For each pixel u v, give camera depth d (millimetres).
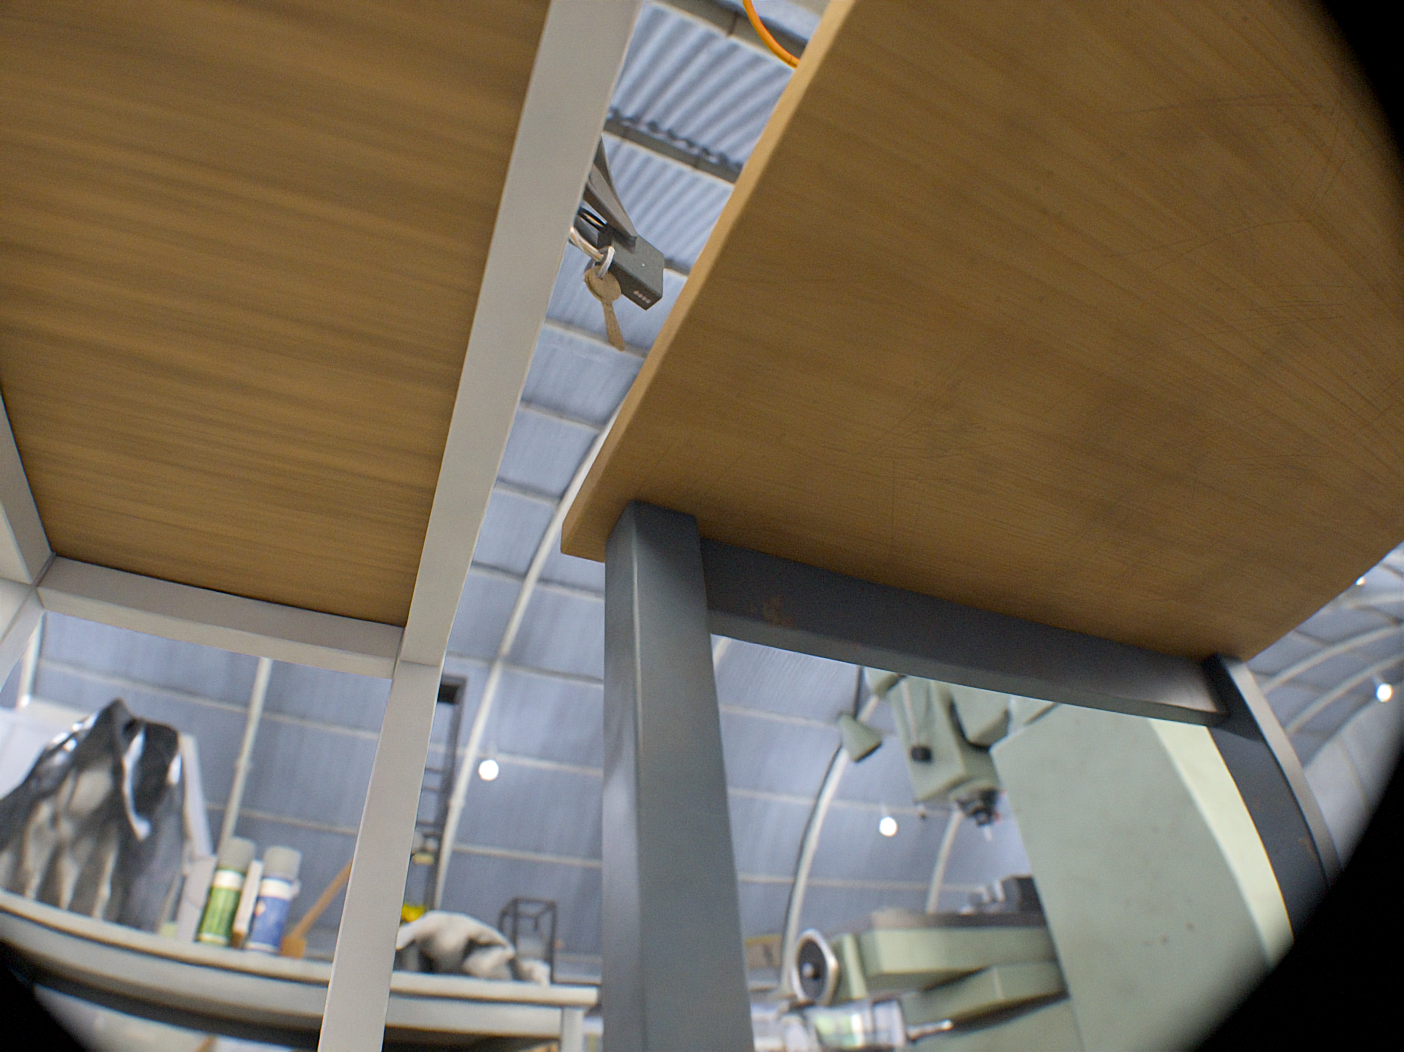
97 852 1111
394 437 401
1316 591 464
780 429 341
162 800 1285
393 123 285
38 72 257
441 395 382
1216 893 1021
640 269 391
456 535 412
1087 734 1367
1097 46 225
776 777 9354
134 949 1028
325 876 7622
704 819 260
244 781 7501
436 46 266
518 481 6830
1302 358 318
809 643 378
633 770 267
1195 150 249
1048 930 1493
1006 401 333
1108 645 479
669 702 290
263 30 257
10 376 361
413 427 396
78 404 376
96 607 456
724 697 8841
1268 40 218
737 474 361
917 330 304
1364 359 318
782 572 398
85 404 377
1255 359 318
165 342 352
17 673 6786
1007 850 10673
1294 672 10045
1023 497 379
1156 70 229
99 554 465
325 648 492
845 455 354
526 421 6222
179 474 416
